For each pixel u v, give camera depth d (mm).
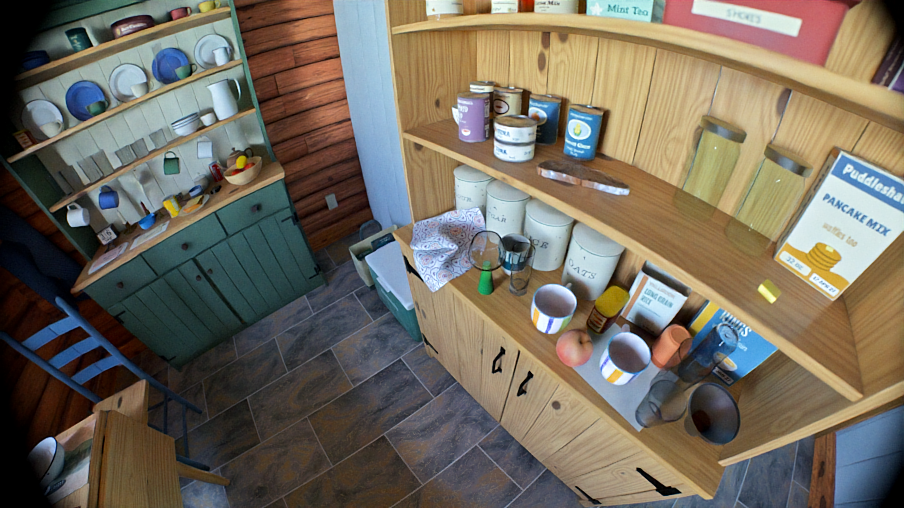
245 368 1355
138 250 858
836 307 248
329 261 2059
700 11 212
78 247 728
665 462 395
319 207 2022
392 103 1299
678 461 388
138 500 371
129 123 830
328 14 1328
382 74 1241
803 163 242
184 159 1145
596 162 587
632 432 453
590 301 715
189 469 675
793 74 139
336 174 1978
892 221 163
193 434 994
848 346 198
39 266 627
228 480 860
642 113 506
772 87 280
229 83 1133
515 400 852
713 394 428
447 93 781
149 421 975
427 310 1099
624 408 494
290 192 1793
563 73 600
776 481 718
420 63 672
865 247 201
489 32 684
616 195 480
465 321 851
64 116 577
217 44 968
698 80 379
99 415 418
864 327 192
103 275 751
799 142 280
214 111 1080
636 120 525
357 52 1326
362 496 930
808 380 261
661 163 527
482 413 1247
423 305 1109
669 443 420
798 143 282
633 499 560
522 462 1057
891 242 169
